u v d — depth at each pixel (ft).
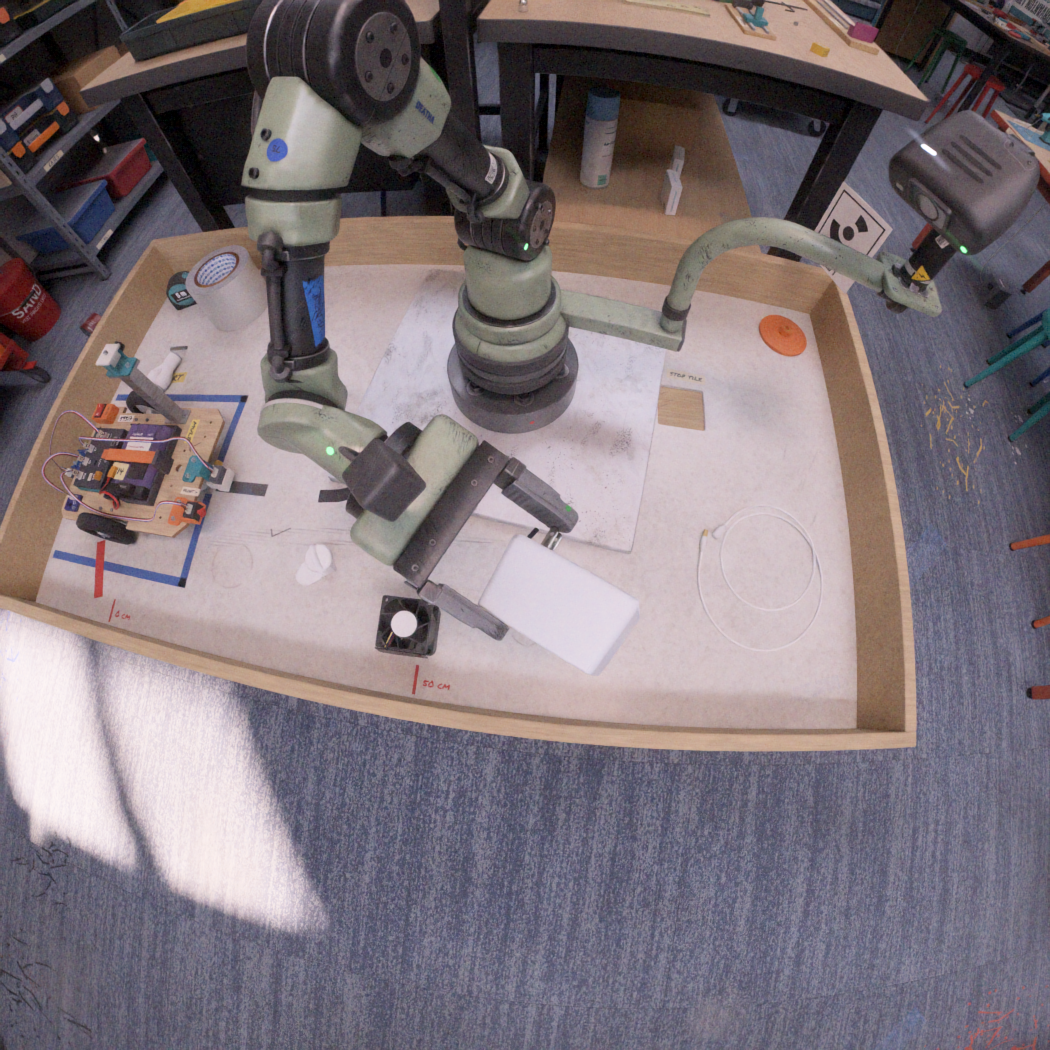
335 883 2.863
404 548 0.884
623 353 2.224
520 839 3.015
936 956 2.506
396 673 1.787
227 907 2.739
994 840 2.801
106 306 4.837
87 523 1.681
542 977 2.648
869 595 1.767
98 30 4.286
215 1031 2.355
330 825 3.014
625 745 1.417
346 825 3.020
